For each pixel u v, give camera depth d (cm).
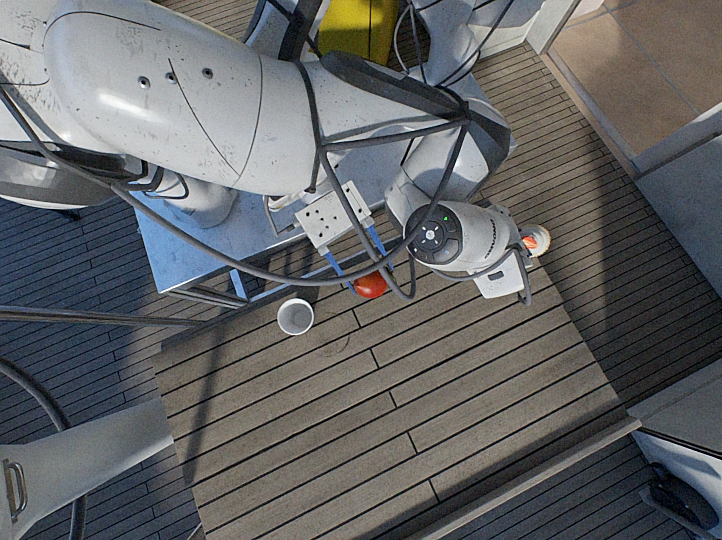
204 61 17.5
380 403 64.1
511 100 170.2
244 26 183.9
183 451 62.0
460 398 64.3
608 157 161.2
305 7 26.3
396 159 82.7
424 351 66.5
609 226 151.8
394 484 60.6
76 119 17.3
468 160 32.4
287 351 66.7
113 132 17.6
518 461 61.6
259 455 61.8
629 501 123.1
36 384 82.0
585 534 120.4
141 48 15.8
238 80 18.7
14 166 19.3
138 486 125.1
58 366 136.7
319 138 22.0
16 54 17.7
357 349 66.7
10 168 19.3
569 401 64.2
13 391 134.2
